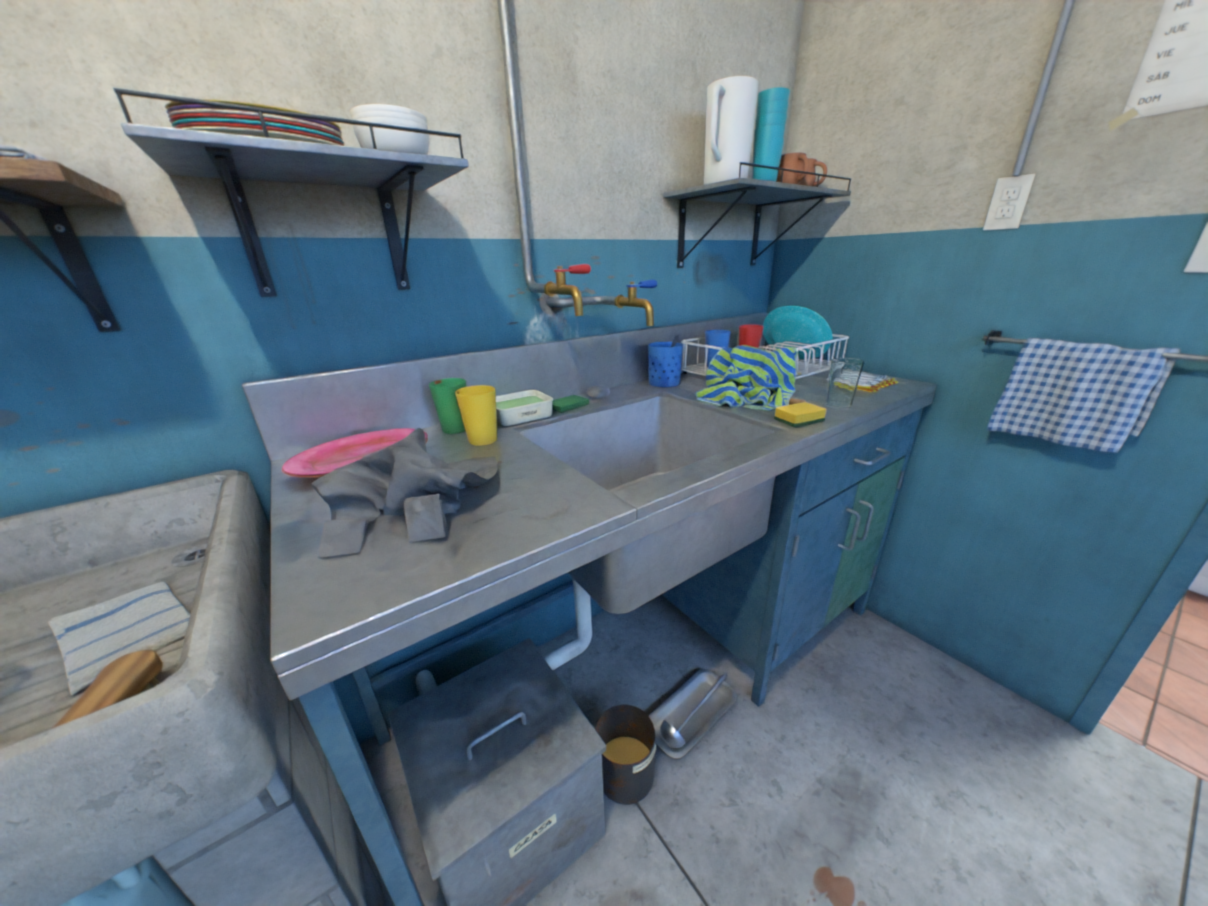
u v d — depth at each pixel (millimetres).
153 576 732
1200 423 918
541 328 1150
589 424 1148
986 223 1104
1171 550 996
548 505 688
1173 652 1445
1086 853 969
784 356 1198
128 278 702
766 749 1192
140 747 386
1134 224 921
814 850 986
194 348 773
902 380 1314
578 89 1012
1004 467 1205
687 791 1103
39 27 584
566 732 915
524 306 1104
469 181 941
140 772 393
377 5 769
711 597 1355
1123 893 907
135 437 766
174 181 697
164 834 422
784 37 1308
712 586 1337
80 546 740
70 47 603
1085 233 979
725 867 963
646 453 1311
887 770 1135
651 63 1094
